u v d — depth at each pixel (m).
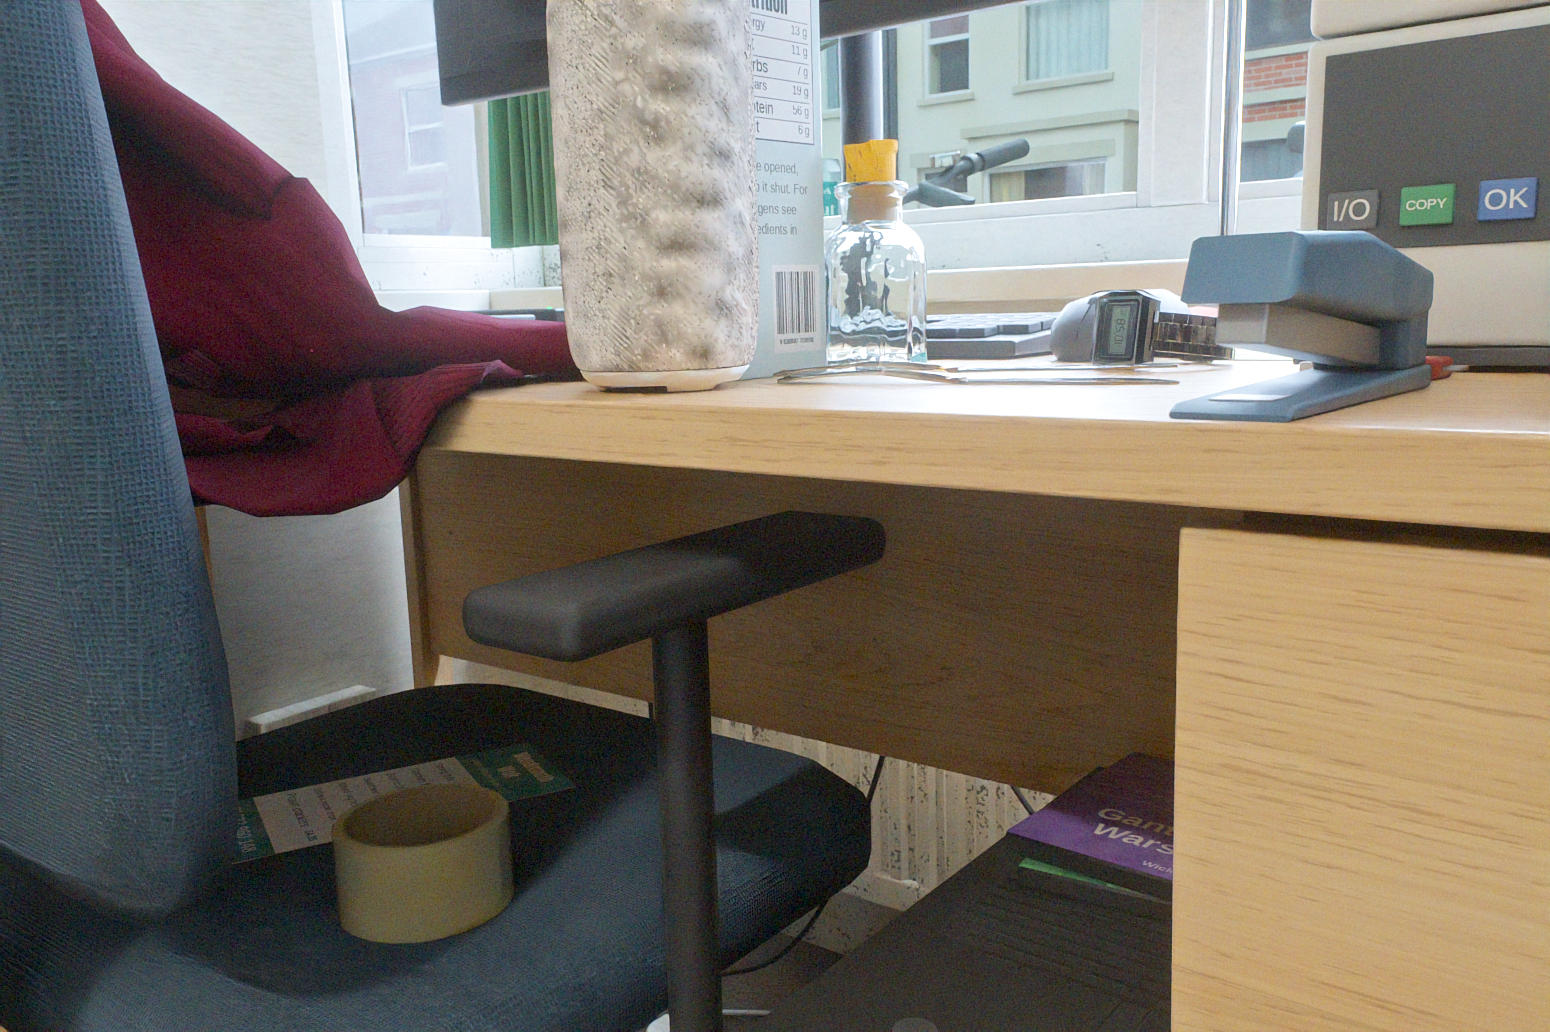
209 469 0.570
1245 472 0.358
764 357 0.620
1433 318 0.512
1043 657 1.000
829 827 0.776
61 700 0.469
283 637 1.423
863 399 0.479
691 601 0.537
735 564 0.564
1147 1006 0.625
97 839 0.482
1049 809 0.792
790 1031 0.613
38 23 0.405
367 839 0.681
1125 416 0.385
